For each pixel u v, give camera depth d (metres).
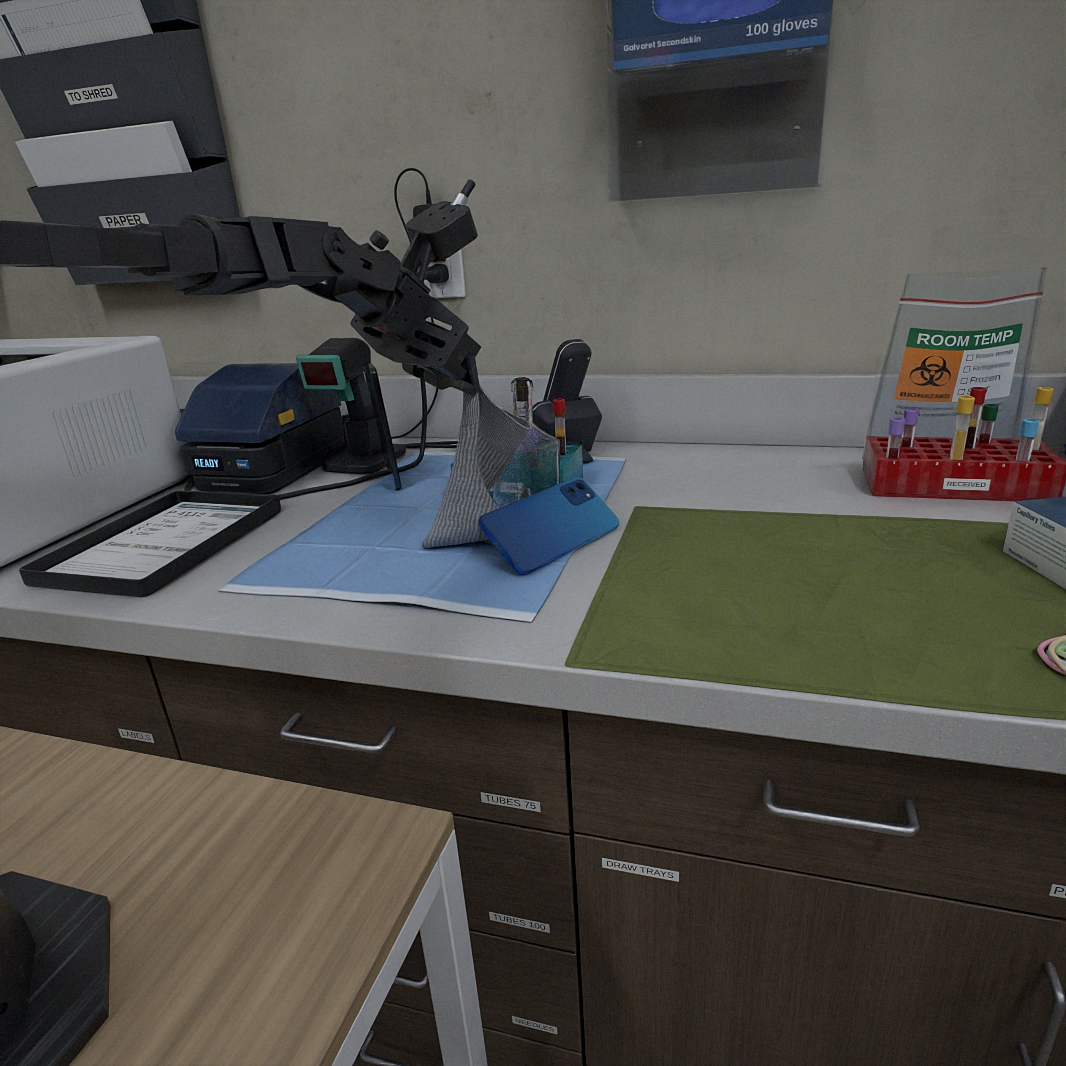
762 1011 0.689
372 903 0.473
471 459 0.746
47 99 1.096
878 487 0.844
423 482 0.988
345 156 1.077
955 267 0.918
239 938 0.456
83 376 0.884
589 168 0.991
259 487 0.978
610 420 1.103
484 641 0.610
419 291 0.625
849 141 0.897
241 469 0.971
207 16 1.052
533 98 0.976
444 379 0.669
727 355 1.038
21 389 0.810
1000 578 0.652
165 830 0.543
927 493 0.832
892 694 0.510
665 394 1.063
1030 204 0.871
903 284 0.941
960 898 0.575
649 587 0.677
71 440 0.872
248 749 0.747
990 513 0.785
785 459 0.990
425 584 0.704
